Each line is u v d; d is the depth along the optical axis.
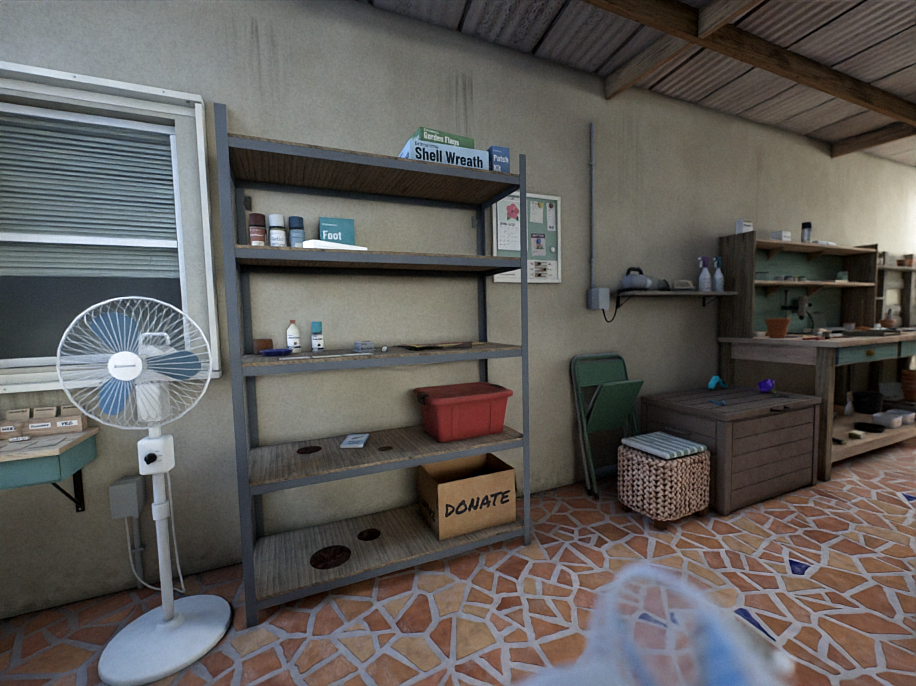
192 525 1.702
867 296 3.520
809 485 2.425
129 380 1.181
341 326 1.908
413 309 2.048
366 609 1.476
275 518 1.834
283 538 1.794
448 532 1.760
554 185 2.359
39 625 1.436
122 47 1.526
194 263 1.656
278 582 1.492
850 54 2.246
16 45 1.409
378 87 1.920
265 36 1.717
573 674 0.284
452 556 1.793
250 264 1.711
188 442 1.681
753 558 1.724
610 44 2.158
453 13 1.931
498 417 1.875
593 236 2.467
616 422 2.516
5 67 1.350
